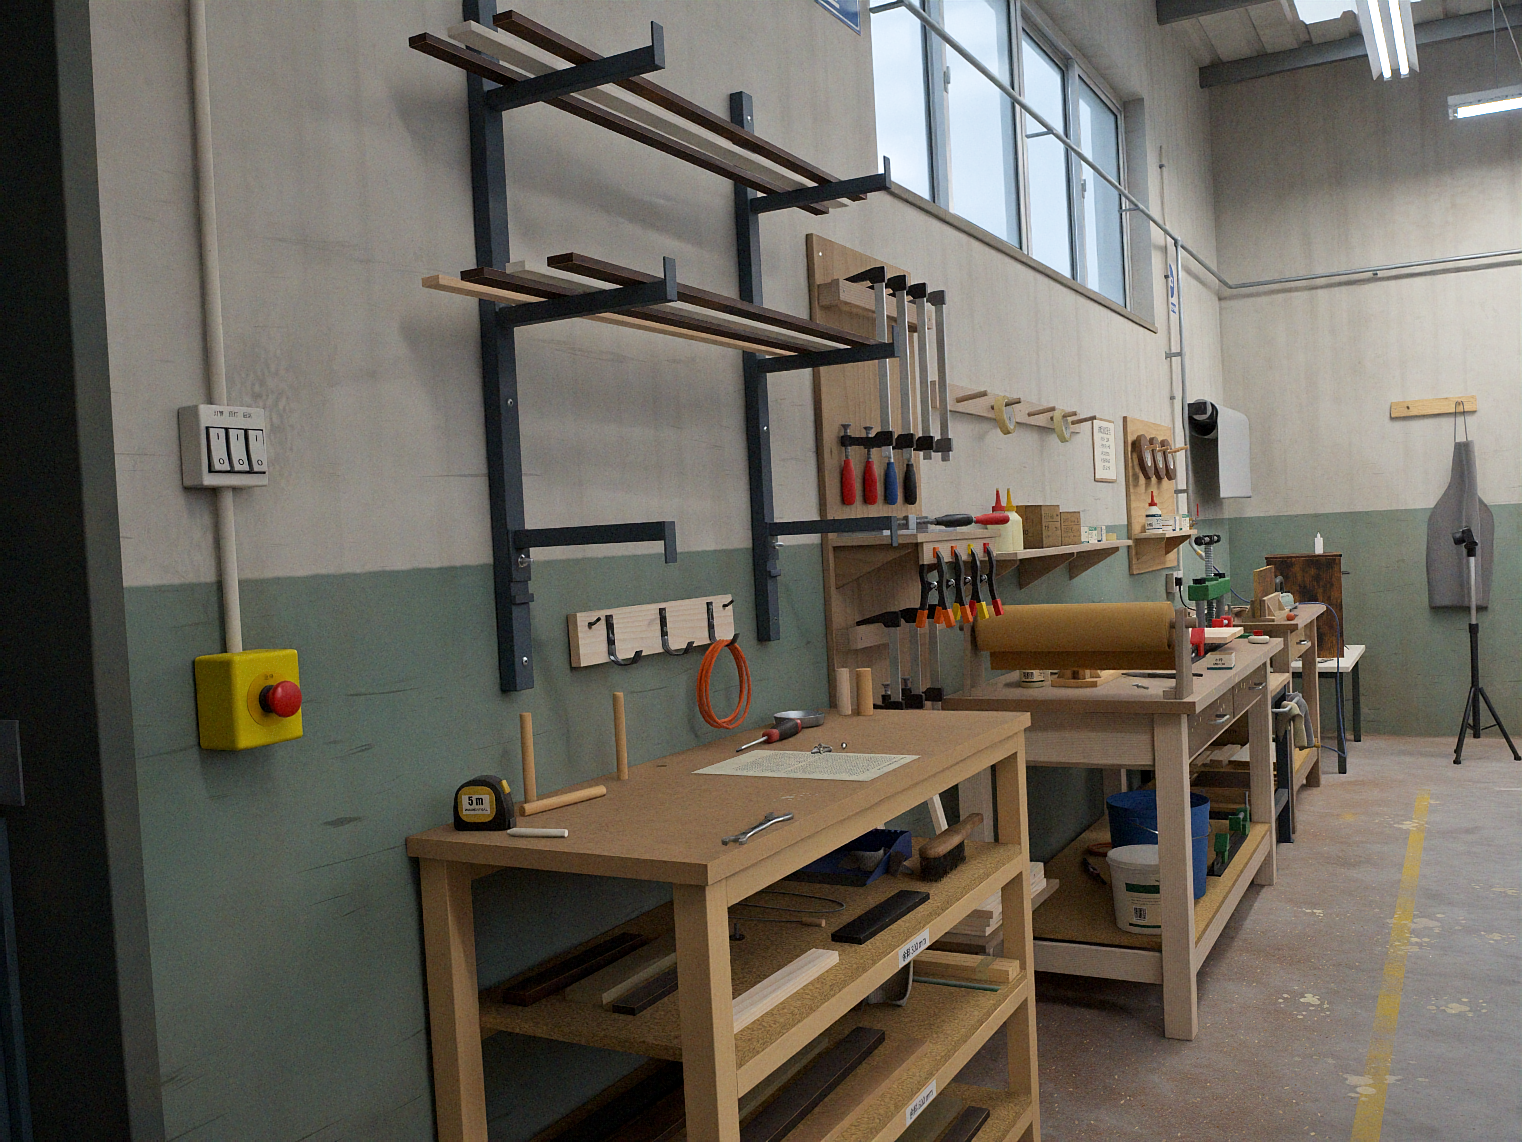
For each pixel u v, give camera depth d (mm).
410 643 1668
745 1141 1759
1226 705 3513
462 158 1780
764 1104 1915
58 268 1273
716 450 2356
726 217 2412
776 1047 1578
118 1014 1293
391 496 1646
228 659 1354
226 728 1360
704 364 2328
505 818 1654
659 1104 1898
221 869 1406
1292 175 6929
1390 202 6708
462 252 1775
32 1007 1365
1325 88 6824
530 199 1907
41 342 1292
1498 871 4222
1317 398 6934
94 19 1298
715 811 1708
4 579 1344
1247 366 7096
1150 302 5675
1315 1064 2828
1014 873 2389
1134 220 5688
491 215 1784
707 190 2354
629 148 2138
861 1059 2046
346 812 1565
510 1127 1808
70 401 1274
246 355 1455
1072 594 4384
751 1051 1529
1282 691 4689
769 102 2574
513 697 1843
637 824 1653
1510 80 6412
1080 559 4332
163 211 1365
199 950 1378
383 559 1631
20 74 1288
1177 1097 2708
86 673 1285
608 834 1604
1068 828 4266
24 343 1306
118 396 1314
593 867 1507
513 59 1676
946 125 3732
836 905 2090
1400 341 6724
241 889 1428
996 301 3772
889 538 2649
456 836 1635
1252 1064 2849
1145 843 3392
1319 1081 2742
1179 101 6354
